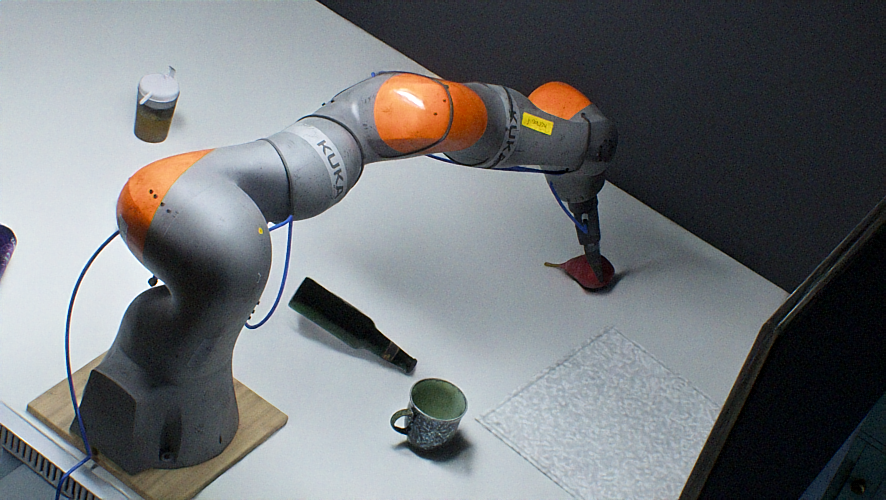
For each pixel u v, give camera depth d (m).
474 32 3.708
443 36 3.756
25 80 3.455
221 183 2.633
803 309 2.025
